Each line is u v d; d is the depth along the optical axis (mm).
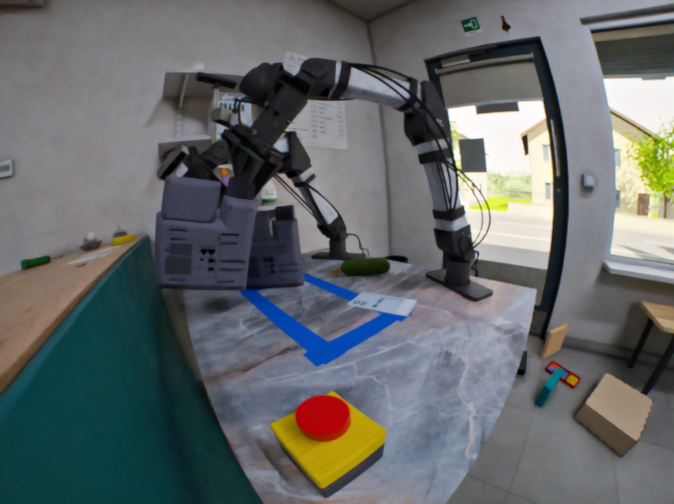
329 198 1489
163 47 593
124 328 188
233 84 633
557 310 1003
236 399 226
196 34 679
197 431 322
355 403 225
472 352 278
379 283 588
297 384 260
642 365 437
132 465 63
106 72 444
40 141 316
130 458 66
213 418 785
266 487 116
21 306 66
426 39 1196
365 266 636
